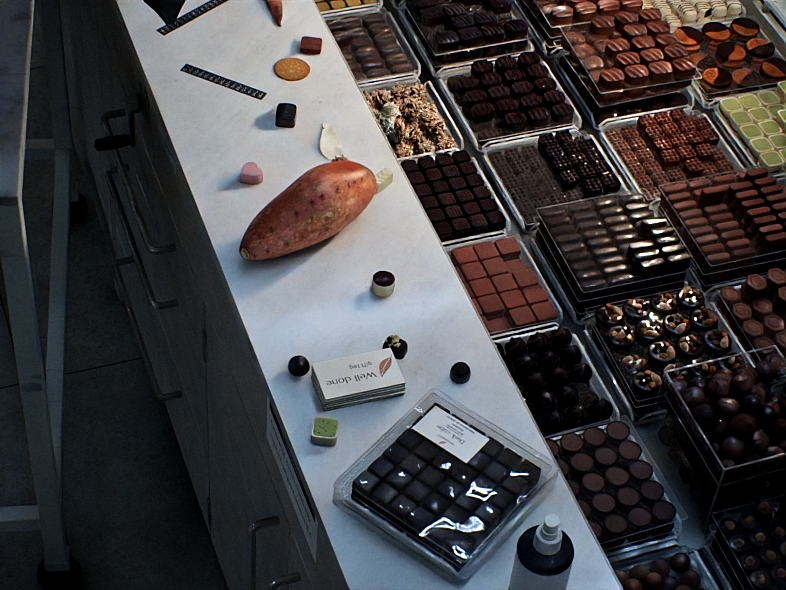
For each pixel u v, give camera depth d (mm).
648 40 2560
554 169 2441
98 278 3282
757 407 2006
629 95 2522
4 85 2287
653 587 1936
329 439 1896
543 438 1935
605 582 1802
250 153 2239
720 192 2347
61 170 3186
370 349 2011
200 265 2314
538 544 1685
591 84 2532
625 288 2251
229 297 2079
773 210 2331
